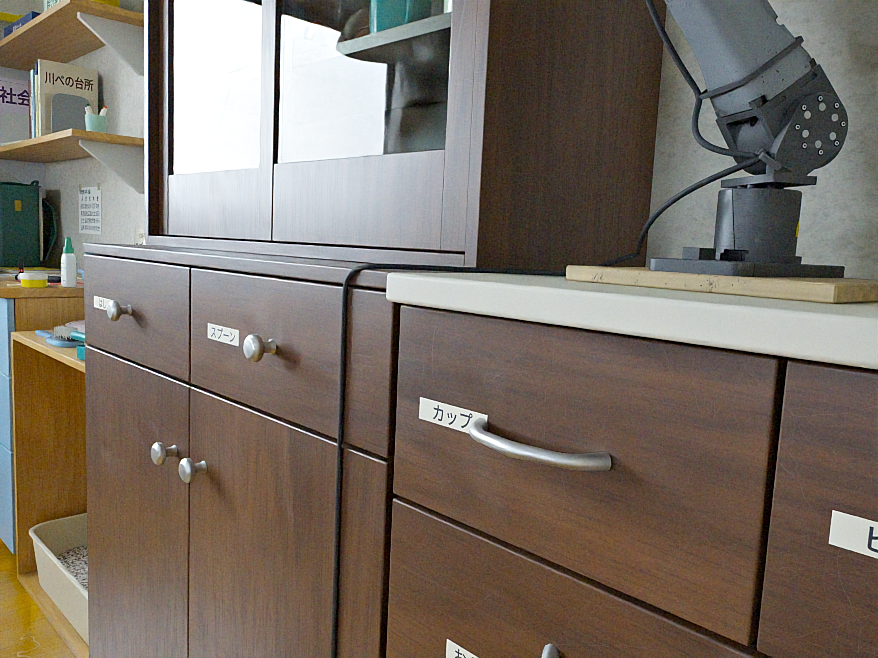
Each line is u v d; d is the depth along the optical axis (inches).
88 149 73.97
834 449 14.36
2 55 92.08
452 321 21.99
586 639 18.96
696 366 16.37
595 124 30.64
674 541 16.98
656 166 34.63
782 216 21.28
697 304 15.74
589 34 29.59
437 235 28.06
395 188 29.72
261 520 31.03
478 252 26.49
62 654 57.79
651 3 21.97
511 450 18.71
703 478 16.38
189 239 43.45
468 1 26.22
